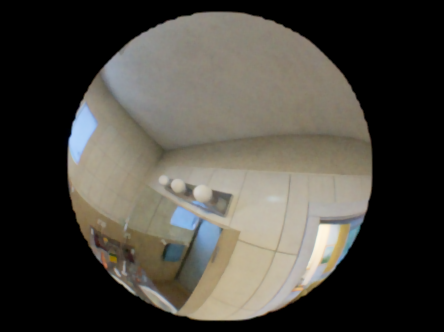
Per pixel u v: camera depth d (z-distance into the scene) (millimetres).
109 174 755
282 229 276
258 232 310
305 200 283
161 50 253
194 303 126
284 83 289
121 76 378
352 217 106
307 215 248
